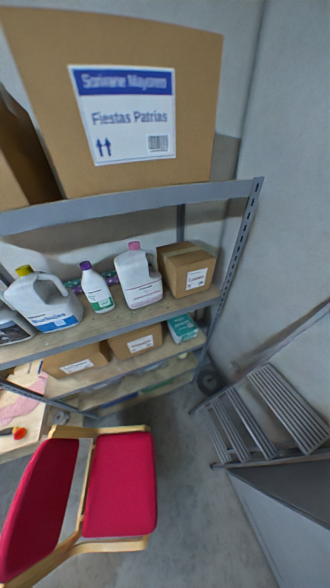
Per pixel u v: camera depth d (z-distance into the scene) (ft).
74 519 2.890
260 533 2.196
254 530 2.415
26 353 1.599
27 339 1.746
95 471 2.636
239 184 1.131
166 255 2.051
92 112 0.795
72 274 2.760
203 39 0.739
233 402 2.858
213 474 3.300
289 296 2.199
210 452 3.632
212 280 4.207
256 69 1.675
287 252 2.060
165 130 0.959
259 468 2.587
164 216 2.640
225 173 2.483
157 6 1.210
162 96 0.845
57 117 0.764
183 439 3.913
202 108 0.945
